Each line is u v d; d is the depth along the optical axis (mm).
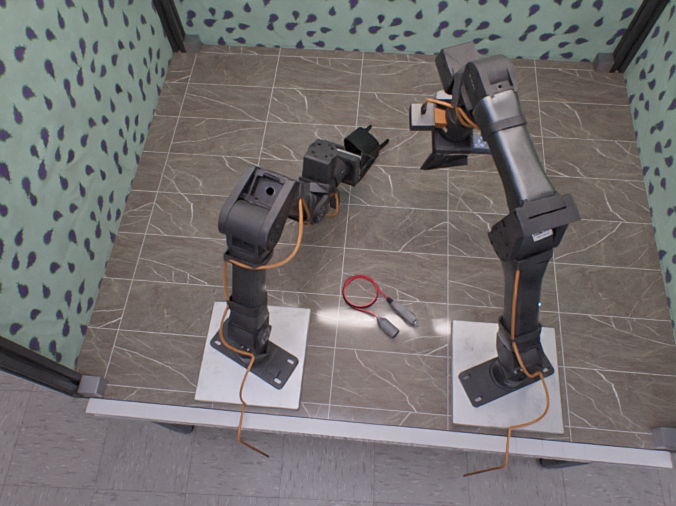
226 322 1109
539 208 723
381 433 1029
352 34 1423
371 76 1432
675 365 1067
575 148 1309
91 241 1130
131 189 1293
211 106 1401
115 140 1201
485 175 1281
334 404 1053
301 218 838
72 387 1026
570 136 1325
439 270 1174
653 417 1025
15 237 887
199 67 1464
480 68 759
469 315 1126
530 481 1649
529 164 739
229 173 1305
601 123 1340
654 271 1159
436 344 1101
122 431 1750
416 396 1055
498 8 1309
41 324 976
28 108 896
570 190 1256
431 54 1460
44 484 1685
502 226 774
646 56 1294
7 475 1700
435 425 1030
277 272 1183
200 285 1175
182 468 1694
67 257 1044
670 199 1144
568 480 1647
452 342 1088
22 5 863
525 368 978
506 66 762
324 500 1642
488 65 761
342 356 1095
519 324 881
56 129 978
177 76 1452
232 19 1415
